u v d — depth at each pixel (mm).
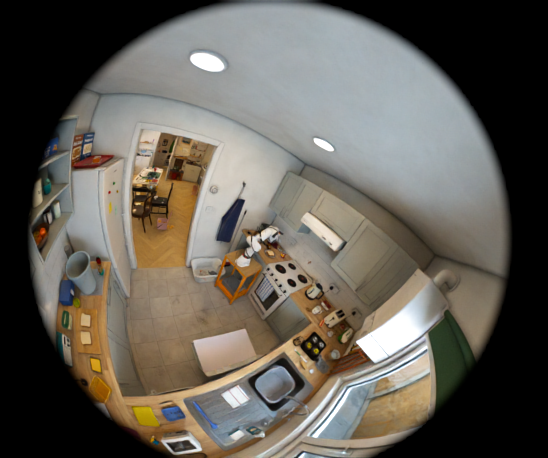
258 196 2181
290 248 2457
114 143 541
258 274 2190
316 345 1131
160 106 636
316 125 592
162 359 873
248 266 1916
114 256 813
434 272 687
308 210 1843
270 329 2020
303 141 1026
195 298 1859
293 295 1677
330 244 1472
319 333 1297
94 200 444
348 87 192
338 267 1520
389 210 1256
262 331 1930
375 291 1173
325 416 326
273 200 2332
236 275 2714
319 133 683
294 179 2021
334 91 245
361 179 1062
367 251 1283
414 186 425
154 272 1755
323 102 343
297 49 110
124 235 1137
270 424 339
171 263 2100
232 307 2072
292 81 280
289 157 1968
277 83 322
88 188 355
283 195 2182
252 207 2264
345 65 111
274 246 2495
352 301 1613
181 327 1373
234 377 635
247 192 2016
